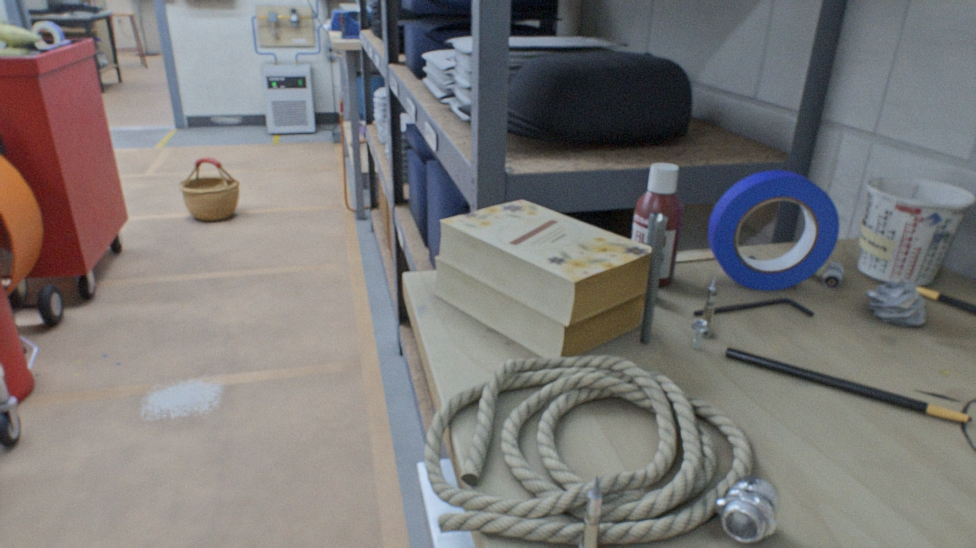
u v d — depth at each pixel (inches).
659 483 16.90
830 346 23.45
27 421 75.29
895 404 20.16
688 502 16.31
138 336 93.14
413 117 55.36
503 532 15.02
